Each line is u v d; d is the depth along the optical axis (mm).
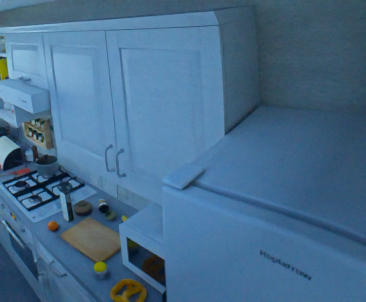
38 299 1732
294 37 955
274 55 1018
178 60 995
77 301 1178
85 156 1471
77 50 1466
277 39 1007
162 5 1434
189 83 963
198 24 923
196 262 548
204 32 909
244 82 966
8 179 2111
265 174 585
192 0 1299
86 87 1421
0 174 2194
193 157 954
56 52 1618
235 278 473
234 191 551
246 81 978
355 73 788
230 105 889
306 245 377
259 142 746
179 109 998
